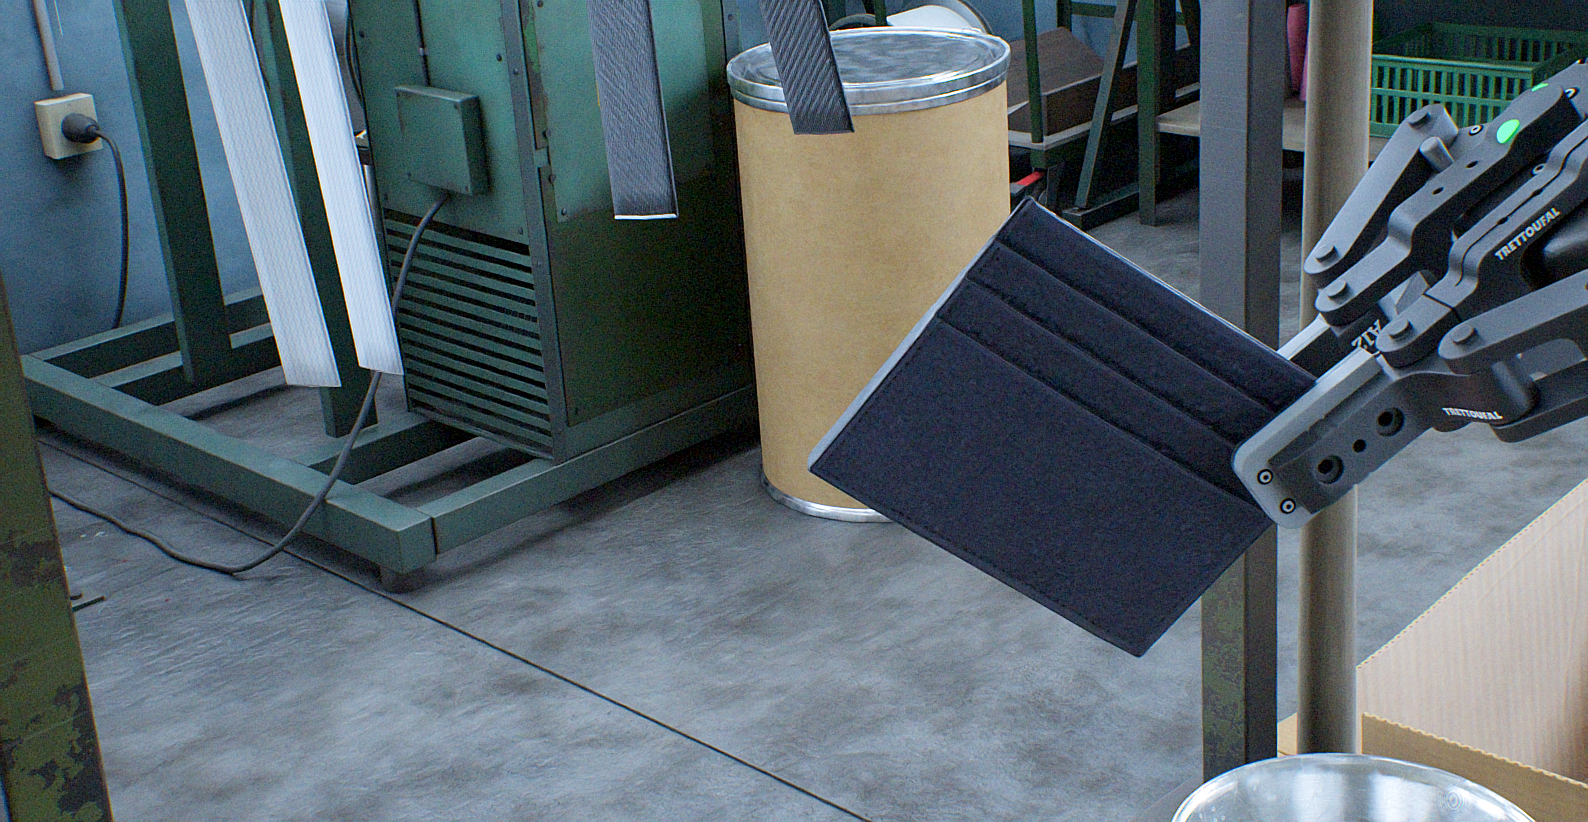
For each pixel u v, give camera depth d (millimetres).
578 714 2764
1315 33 893
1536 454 3323
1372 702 1216
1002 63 3126
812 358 3193
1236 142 881
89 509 3495
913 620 2941
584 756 2665
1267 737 985
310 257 3318
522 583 3137
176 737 2791
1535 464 3289
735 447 3566
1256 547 945
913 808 2502
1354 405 463
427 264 3345
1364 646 2794
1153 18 4398
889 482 486
